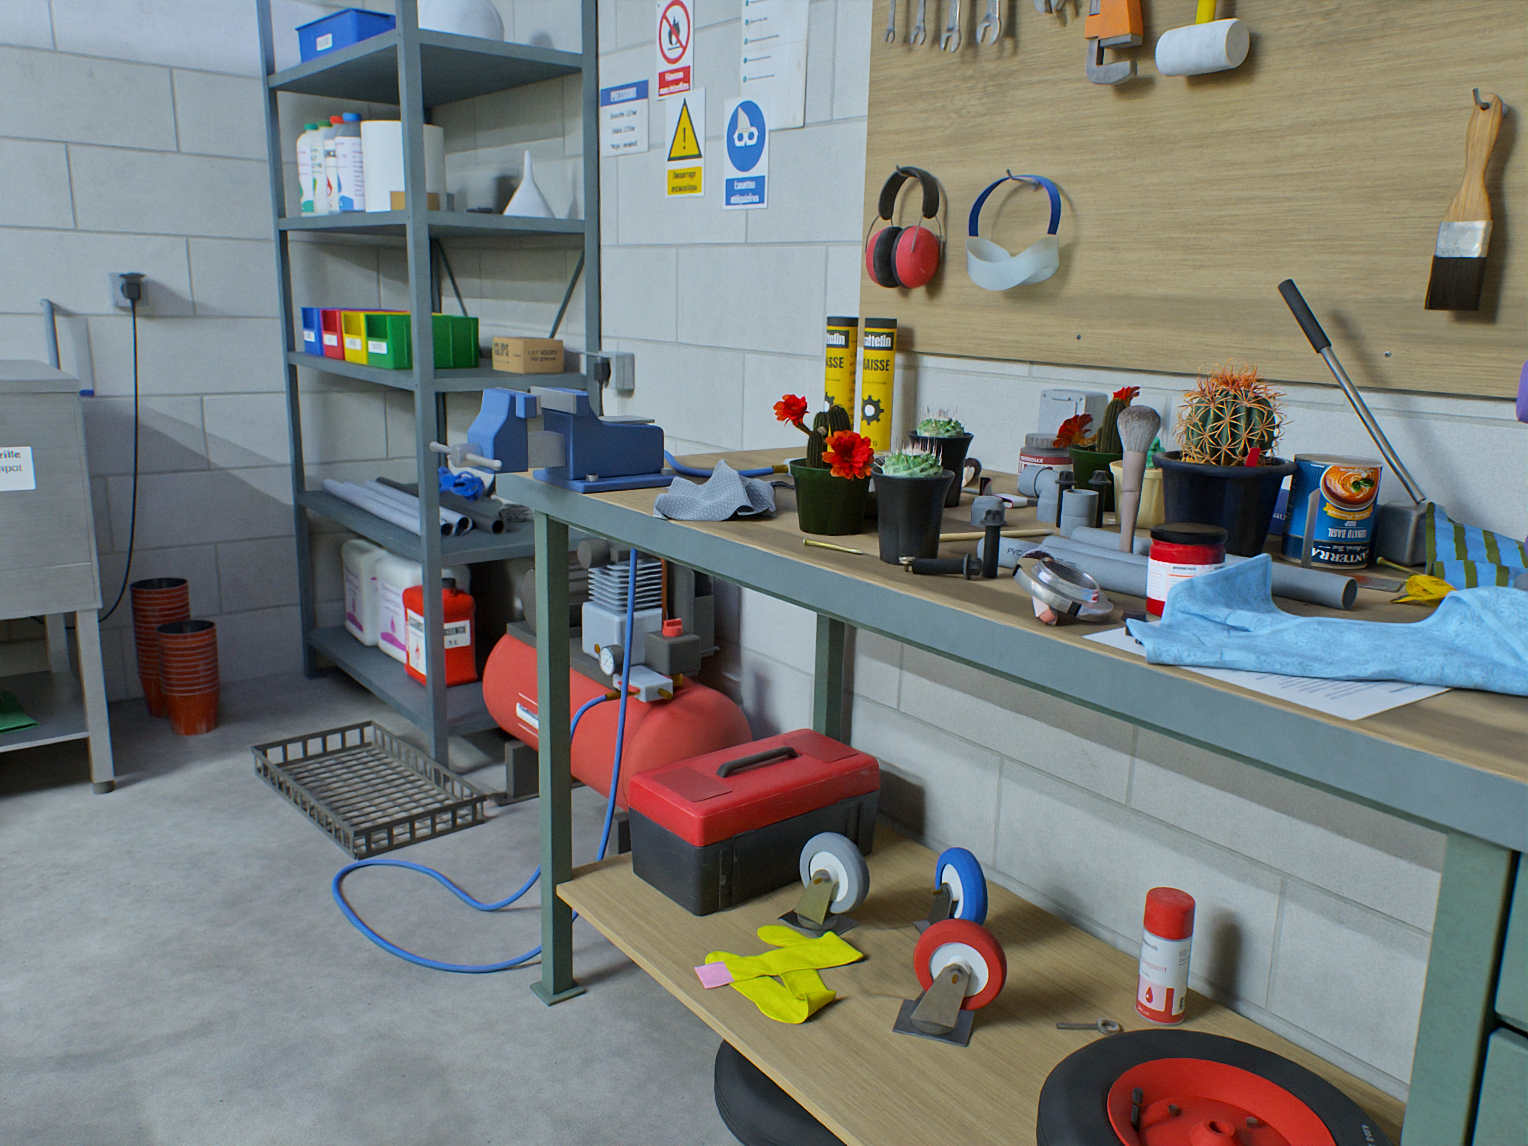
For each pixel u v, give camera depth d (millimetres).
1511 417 1385
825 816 2067
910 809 2270
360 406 3684
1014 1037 1653
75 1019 2000
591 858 2579
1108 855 1912
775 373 2438
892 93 2060
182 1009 2029
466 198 3474
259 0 3252
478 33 2792
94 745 2809
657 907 1965
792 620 2491
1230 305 1614
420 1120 1775
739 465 1975
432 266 3689
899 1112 1497
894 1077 1562
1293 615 1109
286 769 2993
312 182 3327
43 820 2704
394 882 2459
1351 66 1459
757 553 1359
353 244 3581
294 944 2227
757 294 2454
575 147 2957
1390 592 1230
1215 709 917
